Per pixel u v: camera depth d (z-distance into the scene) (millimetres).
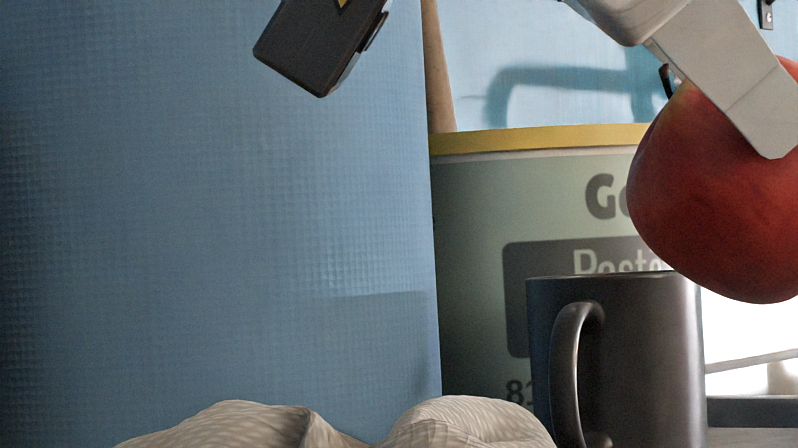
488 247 1010
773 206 499
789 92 481
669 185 510
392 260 906
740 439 1089
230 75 858
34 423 863
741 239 505
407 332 914
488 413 795
